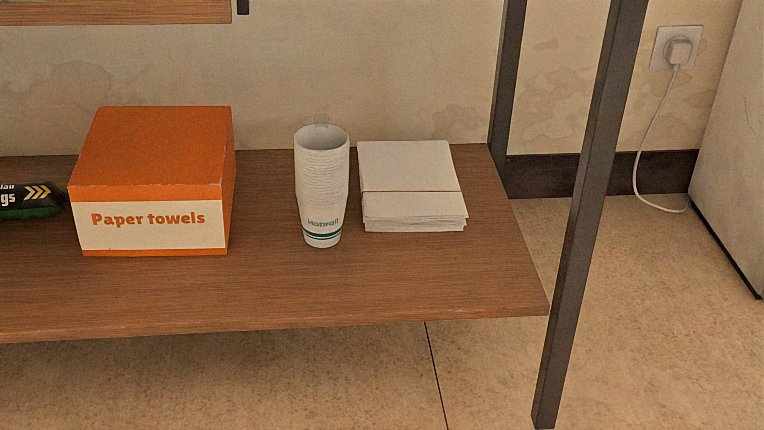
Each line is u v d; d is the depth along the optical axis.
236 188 1.368
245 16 1.480
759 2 1.464
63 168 1.399
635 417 1.301
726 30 1.591
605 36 0.940
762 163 1.471
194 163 1.202
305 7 1.481
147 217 1.185
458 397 1.322
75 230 1.269
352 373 1.355
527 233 1.662
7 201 1.251
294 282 1.190
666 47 1.588
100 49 1.487
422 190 1.327
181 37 1.490
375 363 1.374
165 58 1.509
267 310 1.143
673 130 1.706
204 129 1.278
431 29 1.529
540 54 1.580
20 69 1.494
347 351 1.393
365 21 1.507
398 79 1.579
